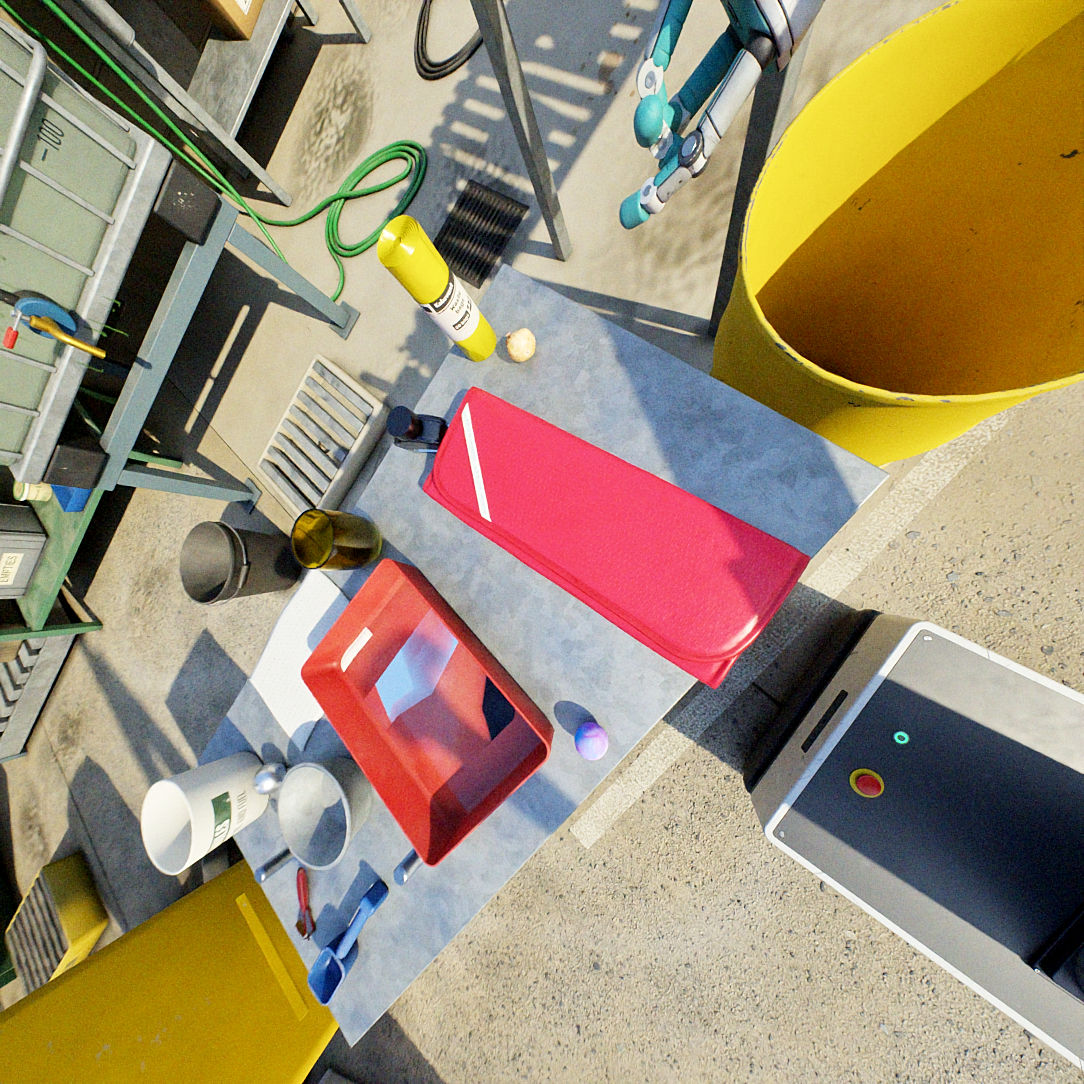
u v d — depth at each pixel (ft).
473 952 3.595
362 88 4.600
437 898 1.443
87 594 6.531
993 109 1.228
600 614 1.210
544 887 3.369
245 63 4.205
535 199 3.679
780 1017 2.700
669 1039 2.954
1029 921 1.702
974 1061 2.332
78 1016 2.095
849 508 1.025
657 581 1.100
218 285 5.509
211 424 5.435
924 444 1.452
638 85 0.796
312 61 4.954
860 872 1.926
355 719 1.512
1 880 7.160
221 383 5.388
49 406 3.076
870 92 1.200
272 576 4.276
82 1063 1.996
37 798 6.893
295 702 1.739
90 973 2.227
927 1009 2.419
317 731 1.704
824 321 2.321
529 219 3.694
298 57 5.060
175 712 5.470
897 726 1.896
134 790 5.770
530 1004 3.372
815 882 2.658
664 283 3.201
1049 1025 1.667
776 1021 2.707
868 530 2.629
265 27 4.099
